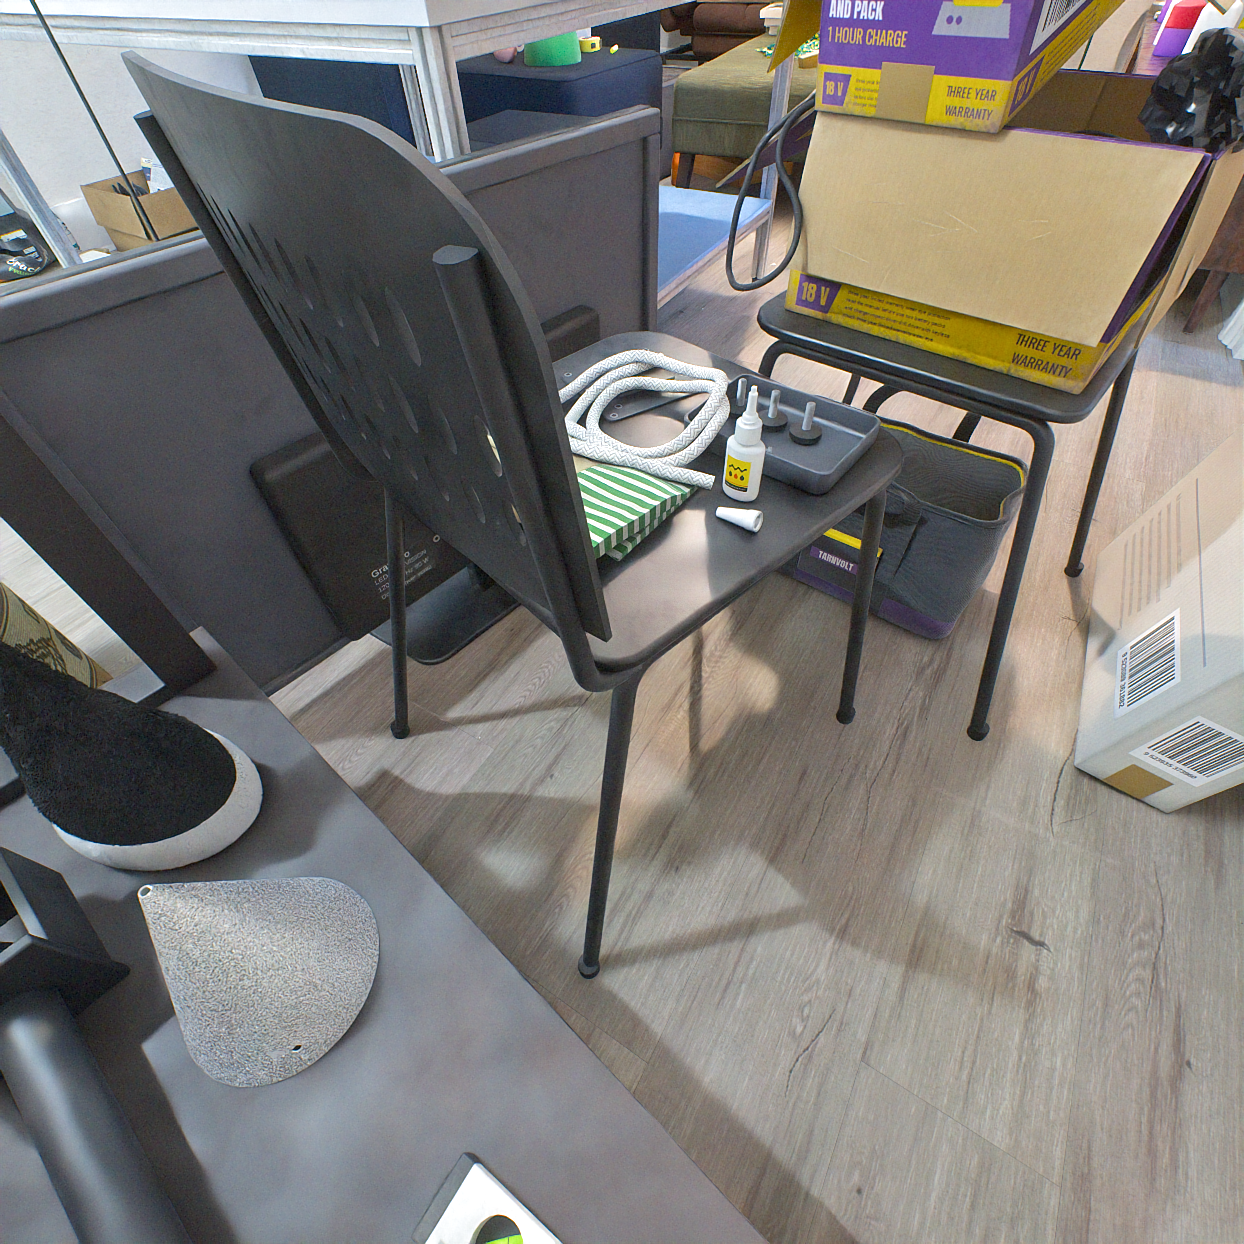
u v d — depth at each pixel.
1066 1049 0.645
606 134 0.832
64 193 2.200
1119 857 0.769
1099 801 0.817
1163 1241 0.552
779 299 0.801
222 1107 0.391
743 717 0.919
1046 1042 0.649
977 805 0.819
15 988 0.373
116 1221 0.318
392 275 0.245
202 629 0.657
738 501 0.536
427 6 0.688
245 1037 0.376
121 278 0.540
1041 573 1.090
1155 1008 0.666
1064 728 0.889
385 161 0.202
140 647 0.553
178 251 0.561
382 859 0.490
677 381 0.629
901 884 0.757
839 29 0.563
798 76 2.046
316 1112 0.388
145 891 0.327
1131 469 1.272
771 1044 0.656
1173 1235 0.554
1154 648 0.790
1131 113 0.685
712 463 0.573
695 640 1.018
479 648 1.022
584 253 0.916
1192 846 0.775
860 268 0.668
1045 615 1.027
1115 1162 0.587
